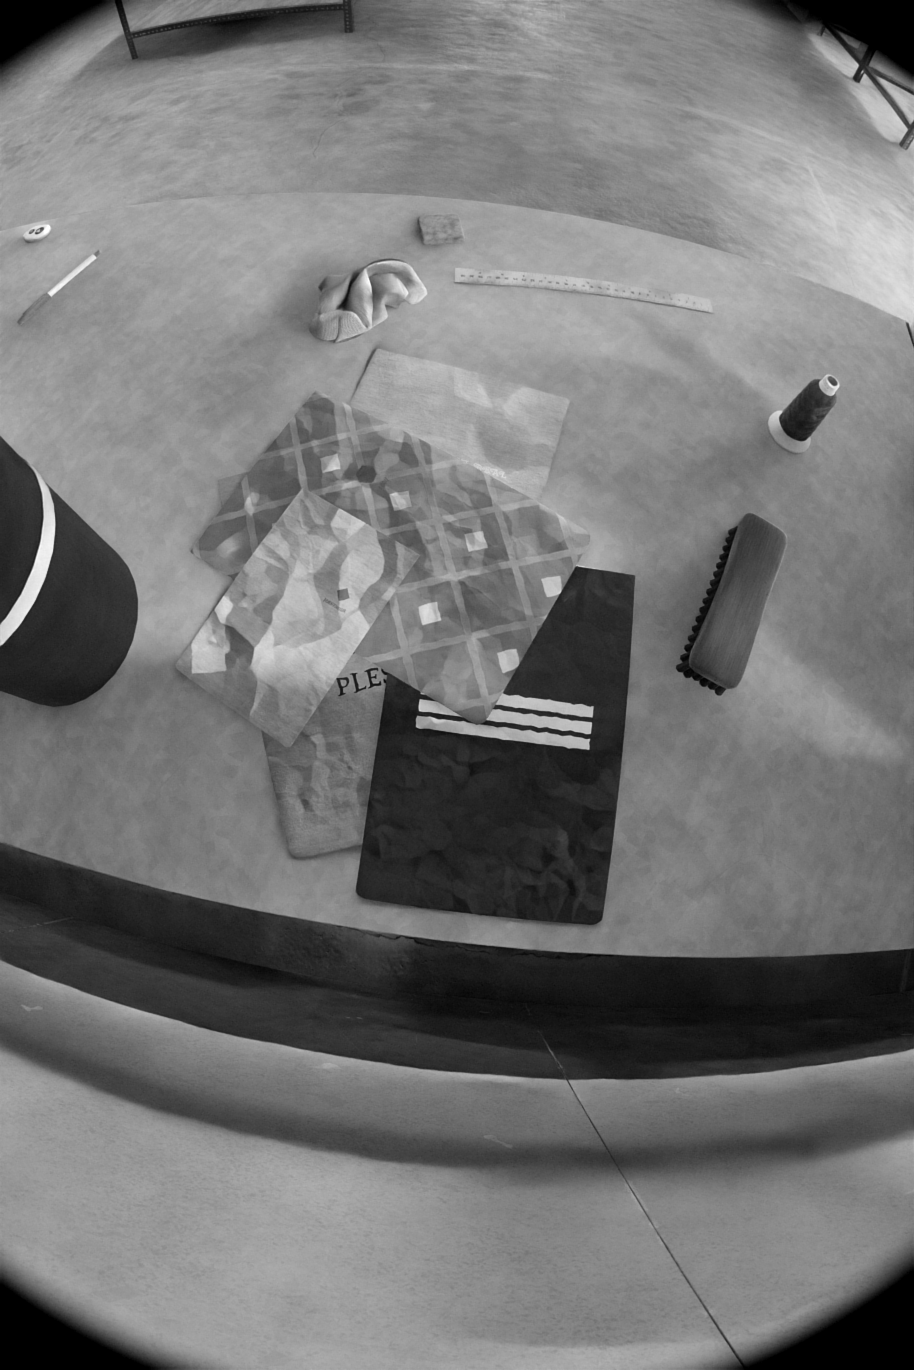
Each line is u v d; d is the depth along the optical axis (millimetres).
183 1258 304
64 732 559
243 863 542
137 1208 350
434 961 1275
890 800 568
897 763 577
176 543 600
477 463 624
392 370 646
